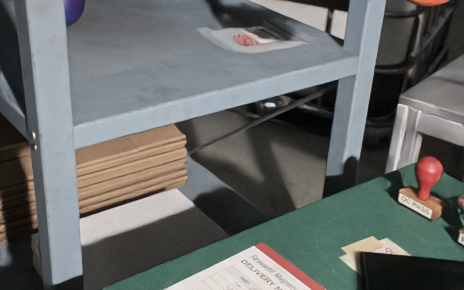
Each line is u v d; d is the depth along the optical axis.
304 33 0.949
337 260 0.677
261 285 0.633
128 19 0.961
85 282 0.926
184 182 1.267
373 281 0.634
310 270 0.660
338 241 0.706
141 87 0.745
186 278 0.639
